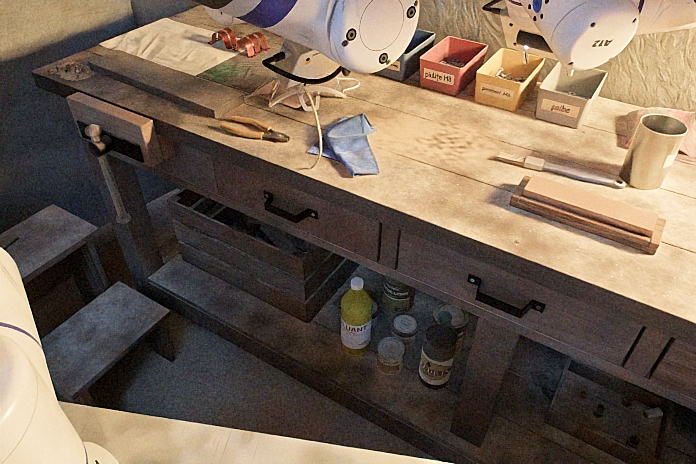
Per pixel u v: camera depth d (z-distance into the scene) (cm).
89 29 181.8
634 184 94.2
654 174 91.7
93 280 166.2
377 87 123.5
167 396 161.0
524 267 81.6
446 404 137.7
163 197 235.7
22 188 188.7
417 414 135.4
